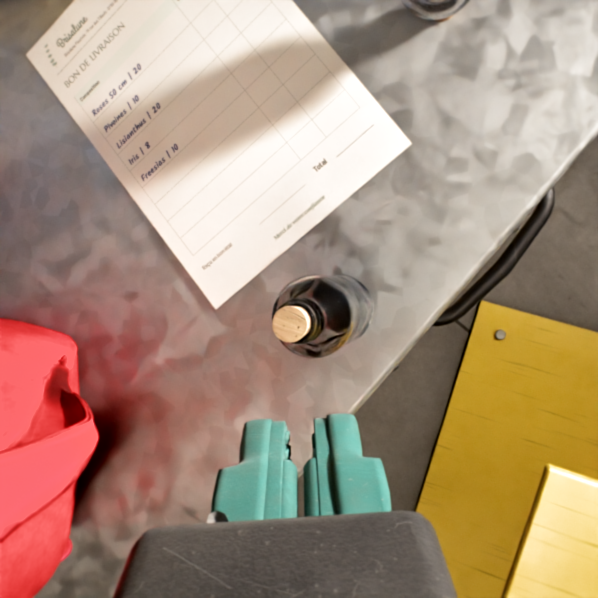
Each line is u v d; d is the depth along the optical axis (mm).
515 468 1136
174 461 388
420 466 1197
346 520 63
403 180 338
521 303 1128
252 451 139
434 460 1176
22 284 411
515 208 323
